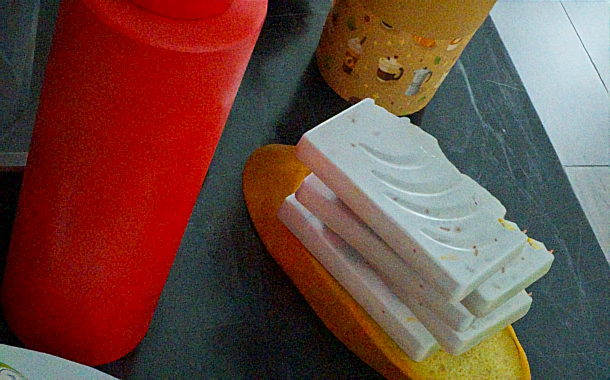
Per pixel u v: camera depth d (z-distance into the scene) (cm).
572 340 53.1
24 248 41.6
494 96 60.4
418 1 51.2
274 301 49.6
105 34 33.1
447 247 44.3
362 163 45.4
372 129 46.5
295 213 48.5
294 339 48.8
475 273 44.0
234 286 49.4
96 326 43.2
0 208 48.1
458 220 45.3
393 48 53.7
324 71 57.1
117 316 43.0
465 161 57.2
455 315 45.8
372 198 44.5
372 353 47.9
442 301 45.8
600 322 54.2
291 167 51.5
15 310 44.1
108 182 37.2
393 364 47.2
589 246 56.6
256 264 50.3
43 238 40.3
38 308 43.0
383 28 53.0
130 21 32.9
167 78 33.8
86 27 33.4
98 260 40.2
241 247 50.6
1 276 46.4
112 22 32.8
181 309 48.0
